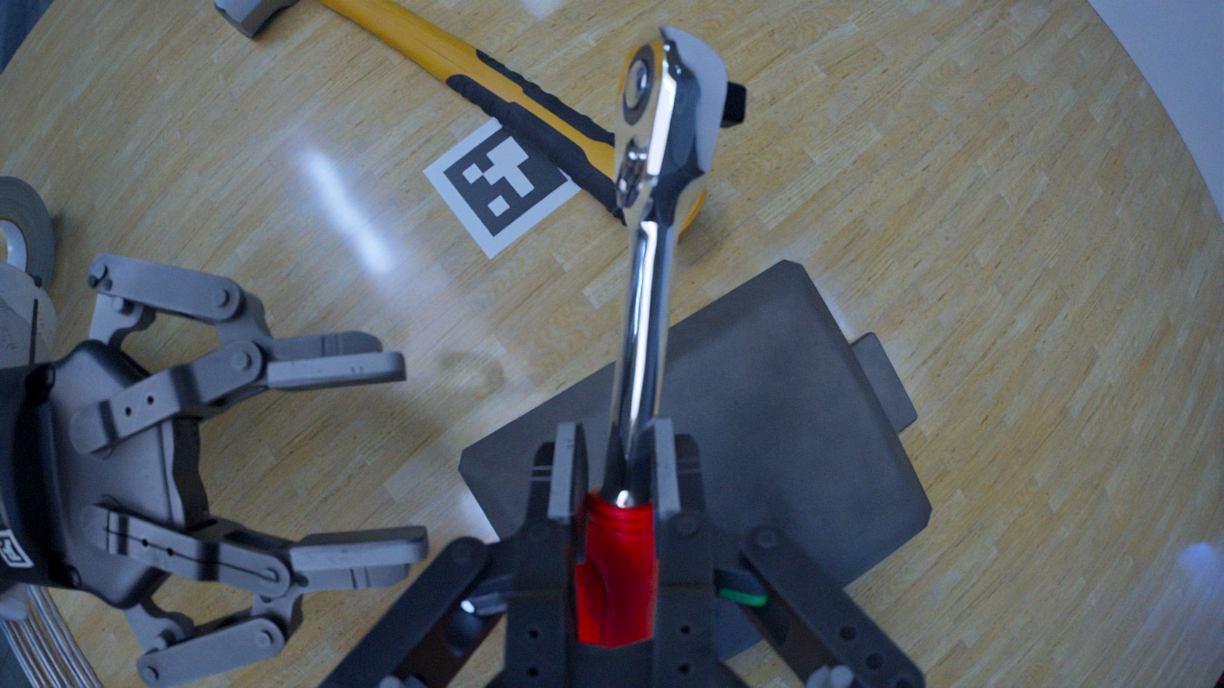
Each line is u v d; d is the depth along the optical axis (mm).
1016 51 343
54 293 351
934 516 317
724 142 341
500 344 334
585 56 349
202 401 135
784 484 284
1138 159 332
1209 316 318
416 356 335
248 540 150
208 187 351
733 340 291
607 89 346
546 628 112
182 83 361
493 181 343
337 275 341
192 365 136
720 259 335
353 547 142
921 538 316
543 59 349
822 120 341
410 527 163
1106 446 315
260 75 357
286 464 332
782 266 319
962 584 312
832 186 337
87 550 120
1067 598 306
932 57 343
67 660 304
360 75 353
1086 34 344
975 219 332
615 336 333
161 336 343
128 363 145
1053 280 327
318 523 329
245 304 146
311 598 324
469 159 344
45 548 107
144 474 129
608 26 350
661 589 119
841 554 279
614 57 348
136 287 134
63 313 349
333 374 146
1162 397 315
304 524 329
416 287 339
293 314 340
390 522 327
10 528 94
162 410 128
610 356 332
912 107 340
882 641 103
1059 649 302
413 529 160
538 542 137
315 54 357
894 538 279
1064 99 338
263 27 362
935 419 323
